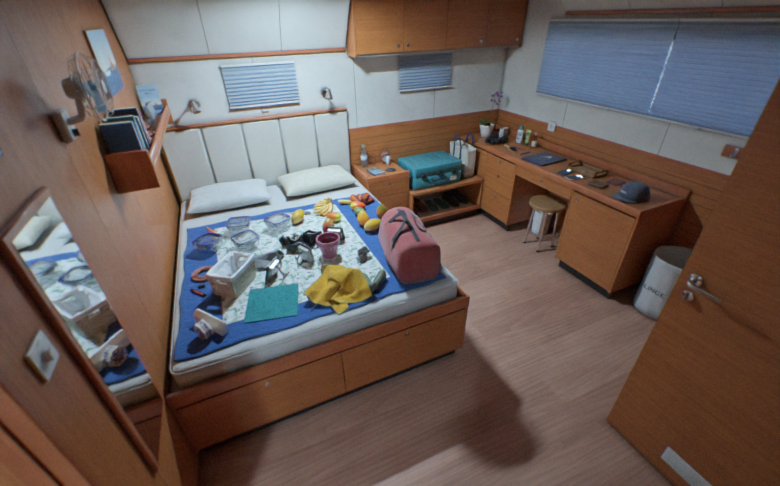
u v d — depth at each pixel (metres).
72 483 0.852
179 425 1.660
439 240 3.571
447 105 3.720
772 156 1.114
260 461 1.821
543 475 1.740
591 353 2.354
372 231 2.525
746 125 2.128
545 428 1.936
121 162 1.589
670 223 2.585
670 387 1.584
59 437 0.816
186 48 2.593
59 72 1.327
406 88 3.430
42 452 0.781
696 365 1.463
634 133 2.744
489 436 1.906
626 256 2.550
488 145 3.642
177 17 2.408
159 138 1.980
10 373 0.719
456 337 2.219
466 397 2.102
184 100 2.773
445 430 1.938
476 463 1.792
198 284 2.057
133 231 1.712
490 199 3.744
